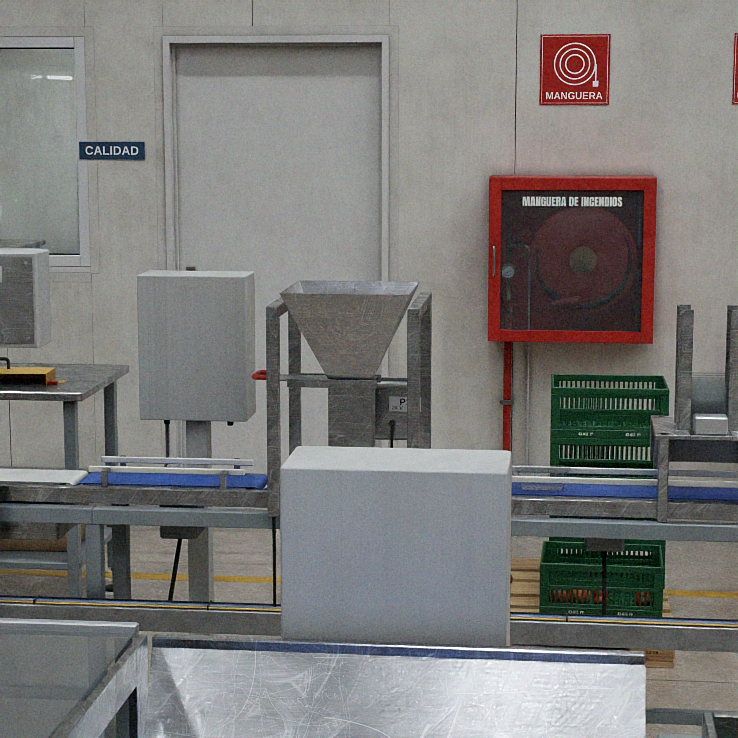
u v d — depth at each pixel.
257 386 8.007
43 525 4.576
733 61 7.484
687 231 7.618
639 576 6.052
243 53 7.782
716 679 5.634
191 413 4.835
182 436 8.085
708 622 4.317
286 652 2.329
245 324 4.781
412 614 2.326
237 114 7.827
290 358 4.692
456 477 2.291
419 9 7.606
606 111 7.580
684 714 4.538
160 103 7.799
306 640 2.331
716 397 7.713
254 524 4.457
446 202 7.720
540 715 2.271
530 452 7.847
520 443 7.846
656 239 7.638
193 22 7.729
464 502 2.295
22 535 4.587
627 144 7.591
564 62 7.566
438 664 2.304
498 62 7.601
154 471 4.554
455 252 7.749
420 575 2.317
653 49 7.517
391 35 7.635
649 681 5.614
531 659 2.291
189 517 4.474
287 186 7.850
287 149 7.825
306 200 7.850
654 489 4.492
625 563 6.420
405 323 7.824
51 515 4.516
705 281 7.641
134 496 4.523
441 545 2.307
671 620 4.331
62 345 8.025
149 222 7.890
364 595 2.330
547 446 7.834
